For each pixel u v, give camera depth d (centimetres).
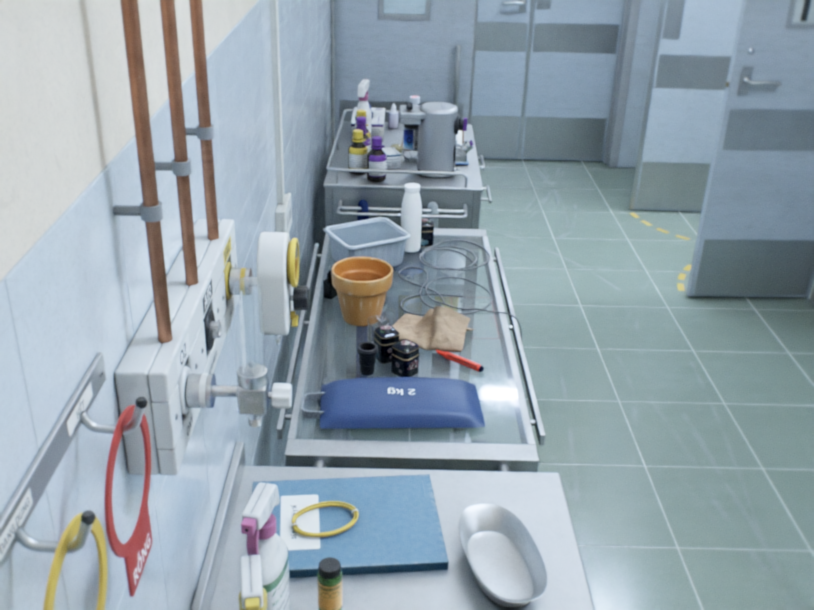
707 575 258.3
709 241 406.3
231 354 146.6
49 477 66.6
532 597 123.7
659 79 486.0
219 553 132.0
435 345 197.9
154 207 81.5
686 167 507.6
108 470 70.1
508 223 499.7
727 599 250.1
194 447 119.7
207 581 123.7
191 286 99.5
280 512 141.7
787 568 261.4
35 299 64.5
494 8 557.8
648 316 402.2
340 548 134.7
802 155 388.7
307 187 275.1
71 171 71.6
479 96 583.1
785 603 249.1
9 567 61.0
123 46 84.6
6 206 59.6
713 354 372.6
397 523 139.9
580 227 496.2
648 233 490.1
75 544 60.8
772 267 413.0
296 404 179.4
